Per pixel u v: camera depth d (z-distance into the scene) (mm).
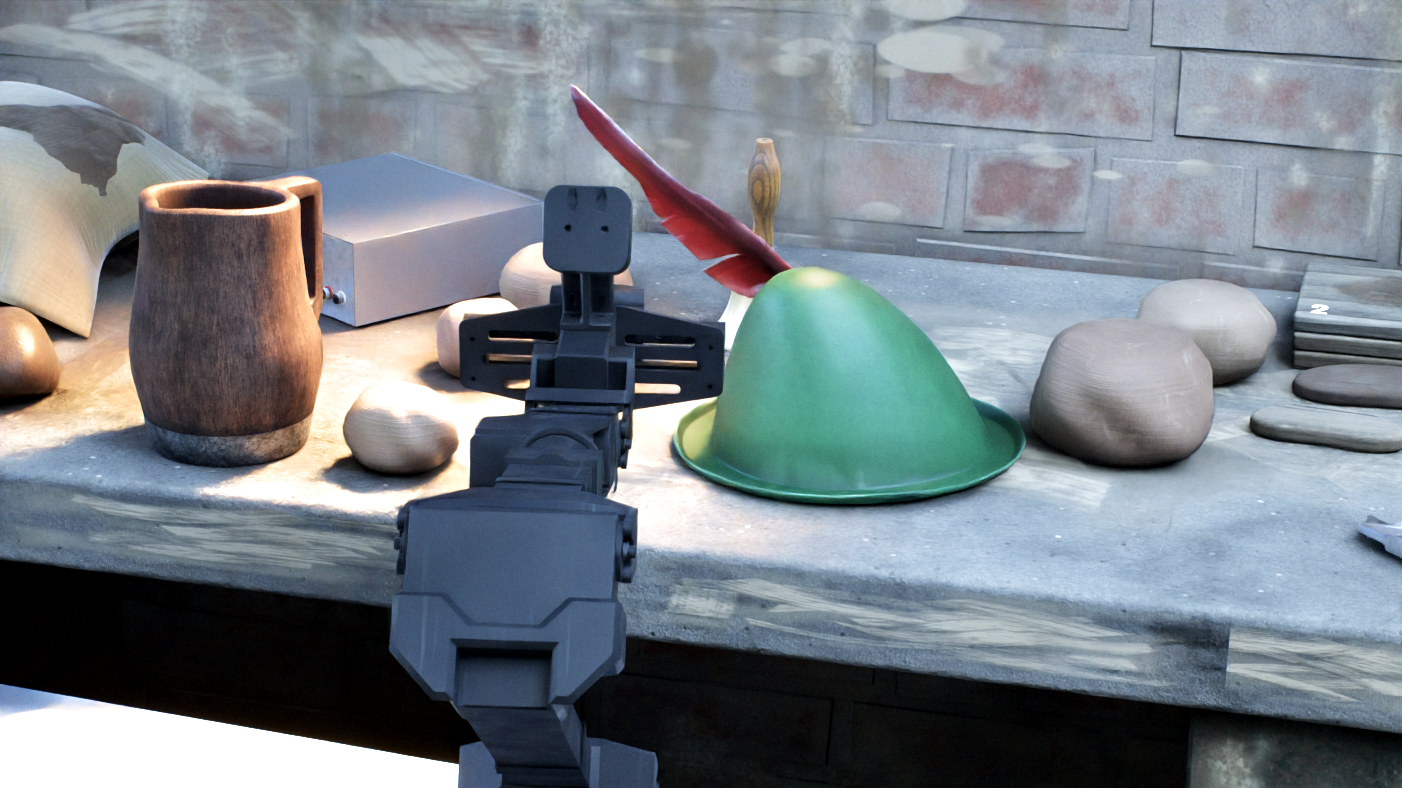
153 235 1855
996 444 1971
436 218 2239
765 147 2134
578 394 1513
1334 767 1772
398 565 1207
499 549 1191
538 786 1420
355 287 2182
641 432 1995
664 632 1820
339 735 2760
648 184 1919
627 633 1828
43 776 1753
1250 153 2351
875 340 1887
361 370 2106
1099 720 2562
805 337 1877
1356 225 2348
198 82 2553
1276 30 2308
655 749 2683
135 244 2387
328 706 2755
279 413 1904
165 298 1867
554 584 1187
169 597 2752
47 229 2178
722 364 1593
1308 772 1778
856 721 2619
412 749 2746
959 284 2348
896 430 1887
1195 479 1933
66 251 2181
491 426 1417
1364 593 1754
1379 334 2141
